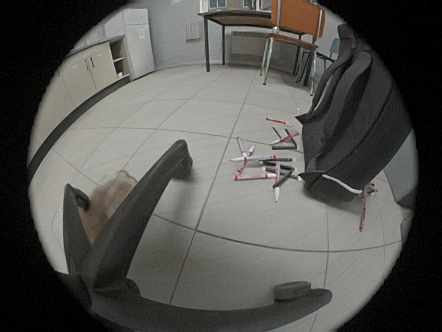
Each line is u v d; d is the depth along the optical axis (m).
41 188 0.272
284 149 0.393
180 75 1.184
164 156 0.221
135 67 1.374
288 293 0.125
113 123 0.568
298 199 0.286
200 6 0.884
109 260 0.096
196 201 0.290
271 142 0.412
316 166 0.241
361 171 0.162
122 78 1.331
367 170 0.151
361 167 0.159
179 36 1.397
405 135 0.055
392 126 0.073
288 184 0.313
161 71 1.714
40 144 0.388
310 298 0.088
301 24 0.379
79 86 0.684
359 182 0.176
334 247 0.201
